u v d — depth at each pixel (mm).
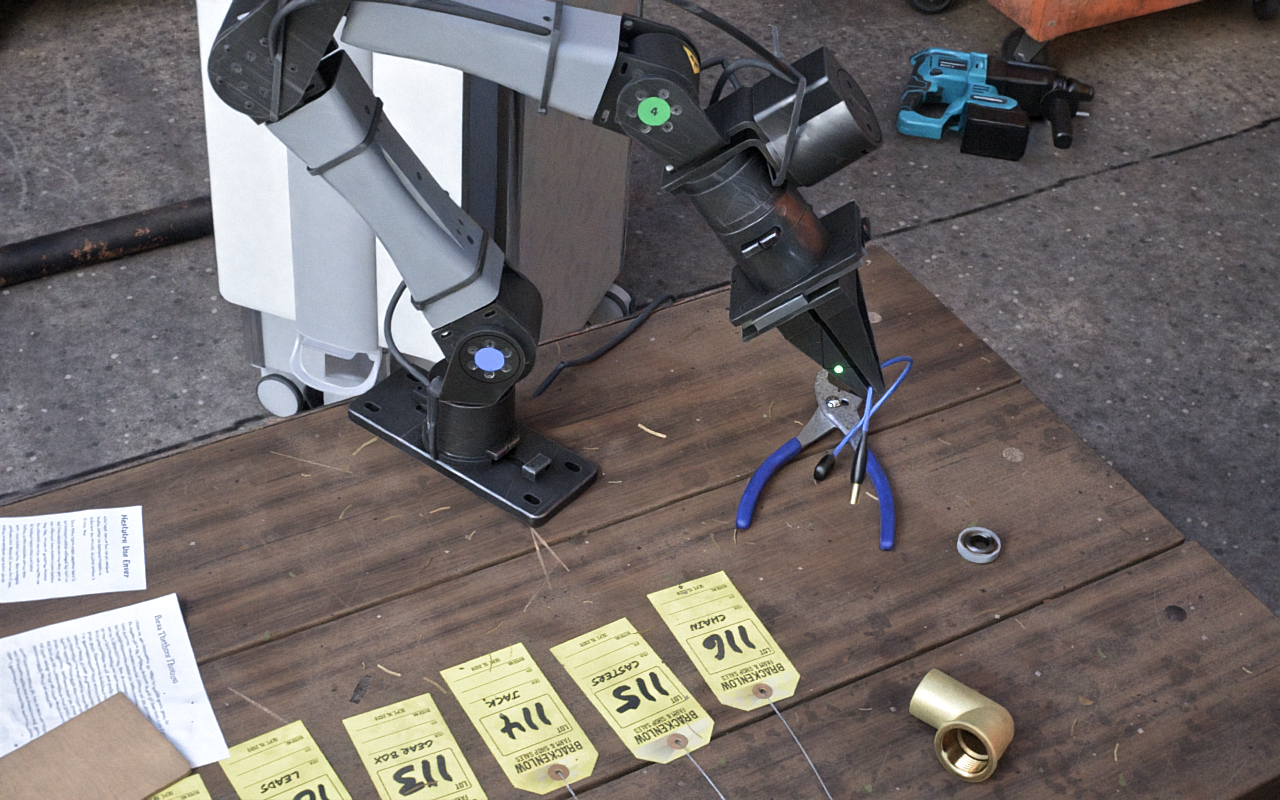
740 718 1273
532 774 1225
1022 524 1433
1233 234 3267
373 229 1304
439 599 1340
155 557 1353
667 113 1231
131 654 1280
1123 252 3203
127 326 2895
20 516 1375
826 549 1401
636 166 3311
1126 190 3351
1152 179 3385
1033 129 3488
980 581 1385
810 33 3707
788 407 1521
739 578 1373
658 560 1382
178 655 1283
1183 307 3094
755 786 1230
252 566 1352
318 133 1256
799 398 1530
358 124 1258
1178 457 2806
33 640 1283
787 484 1453
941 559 1400
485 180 2369
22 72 3439
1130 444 2822
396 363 2587
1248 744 1278
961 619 1354
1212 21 3863
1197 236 3255
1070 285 3121
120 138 3288
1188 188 3370
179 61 3495
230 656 1287
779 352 1574
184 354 2852
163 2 3660
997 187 3331
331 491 1416
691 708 1275
